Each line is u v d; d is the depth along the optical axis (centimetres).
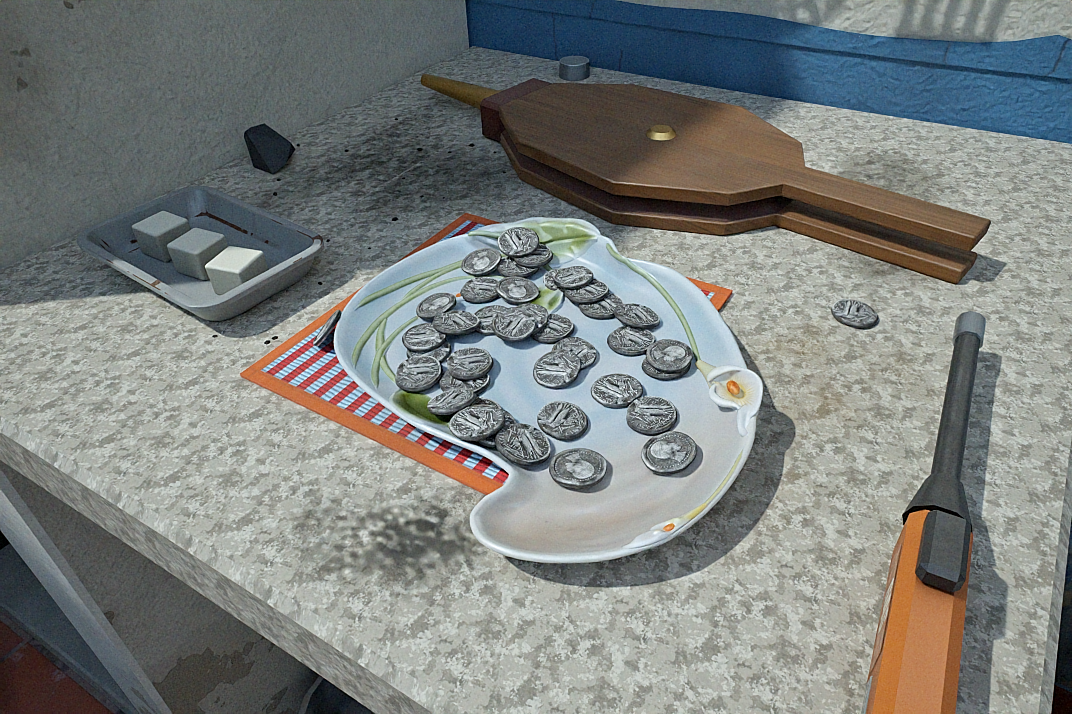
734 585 30.6
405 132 67.7
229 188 60.0
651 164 53.3
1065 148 60.4
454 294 45.4
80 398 40.9
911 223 46.3
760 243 51.1
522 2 80.5
